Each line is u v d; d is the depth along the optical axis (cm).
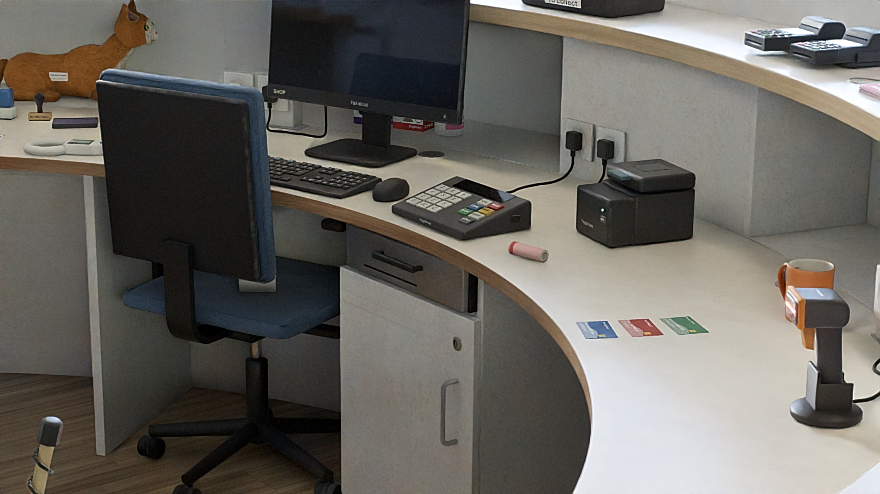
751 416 263.8
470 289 351.5
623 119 386.6
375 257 368.0
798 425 260.5
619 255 342.8
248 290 407.5
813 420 259.4
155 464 432.8
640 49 369.4
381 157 411.9
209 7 483.6
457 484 363.4
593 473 243.3
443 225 355.1
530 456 367.6
